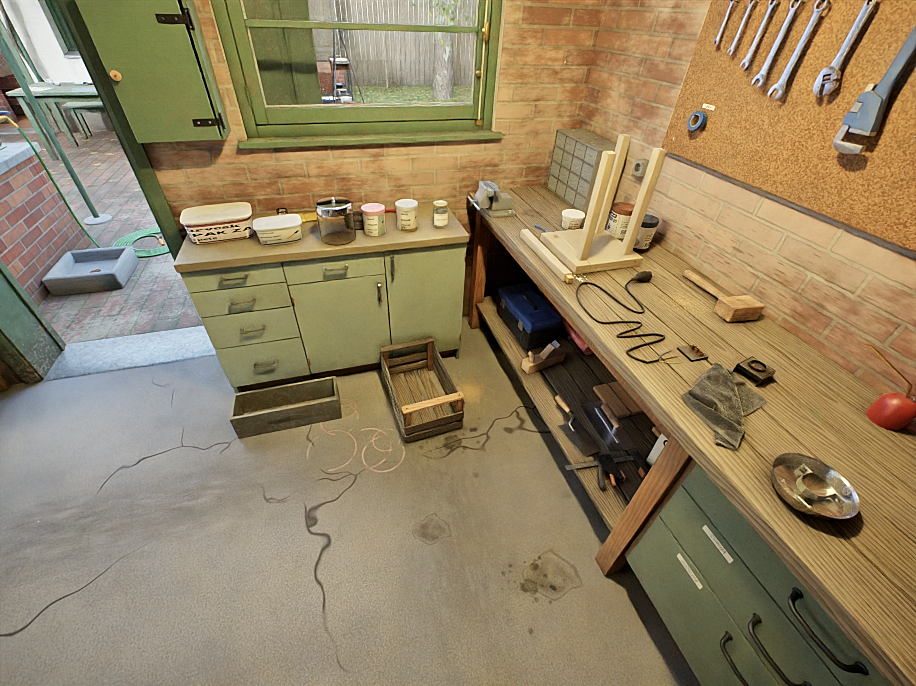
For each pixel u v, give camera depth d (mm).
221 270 1706
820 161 1144
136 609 1419
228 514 1691
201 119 1578
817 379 1138
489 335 2675
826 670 796
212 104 1580
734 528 950
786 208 1276
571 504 1777
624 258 1581
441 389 2283
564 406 1831
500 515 1728
